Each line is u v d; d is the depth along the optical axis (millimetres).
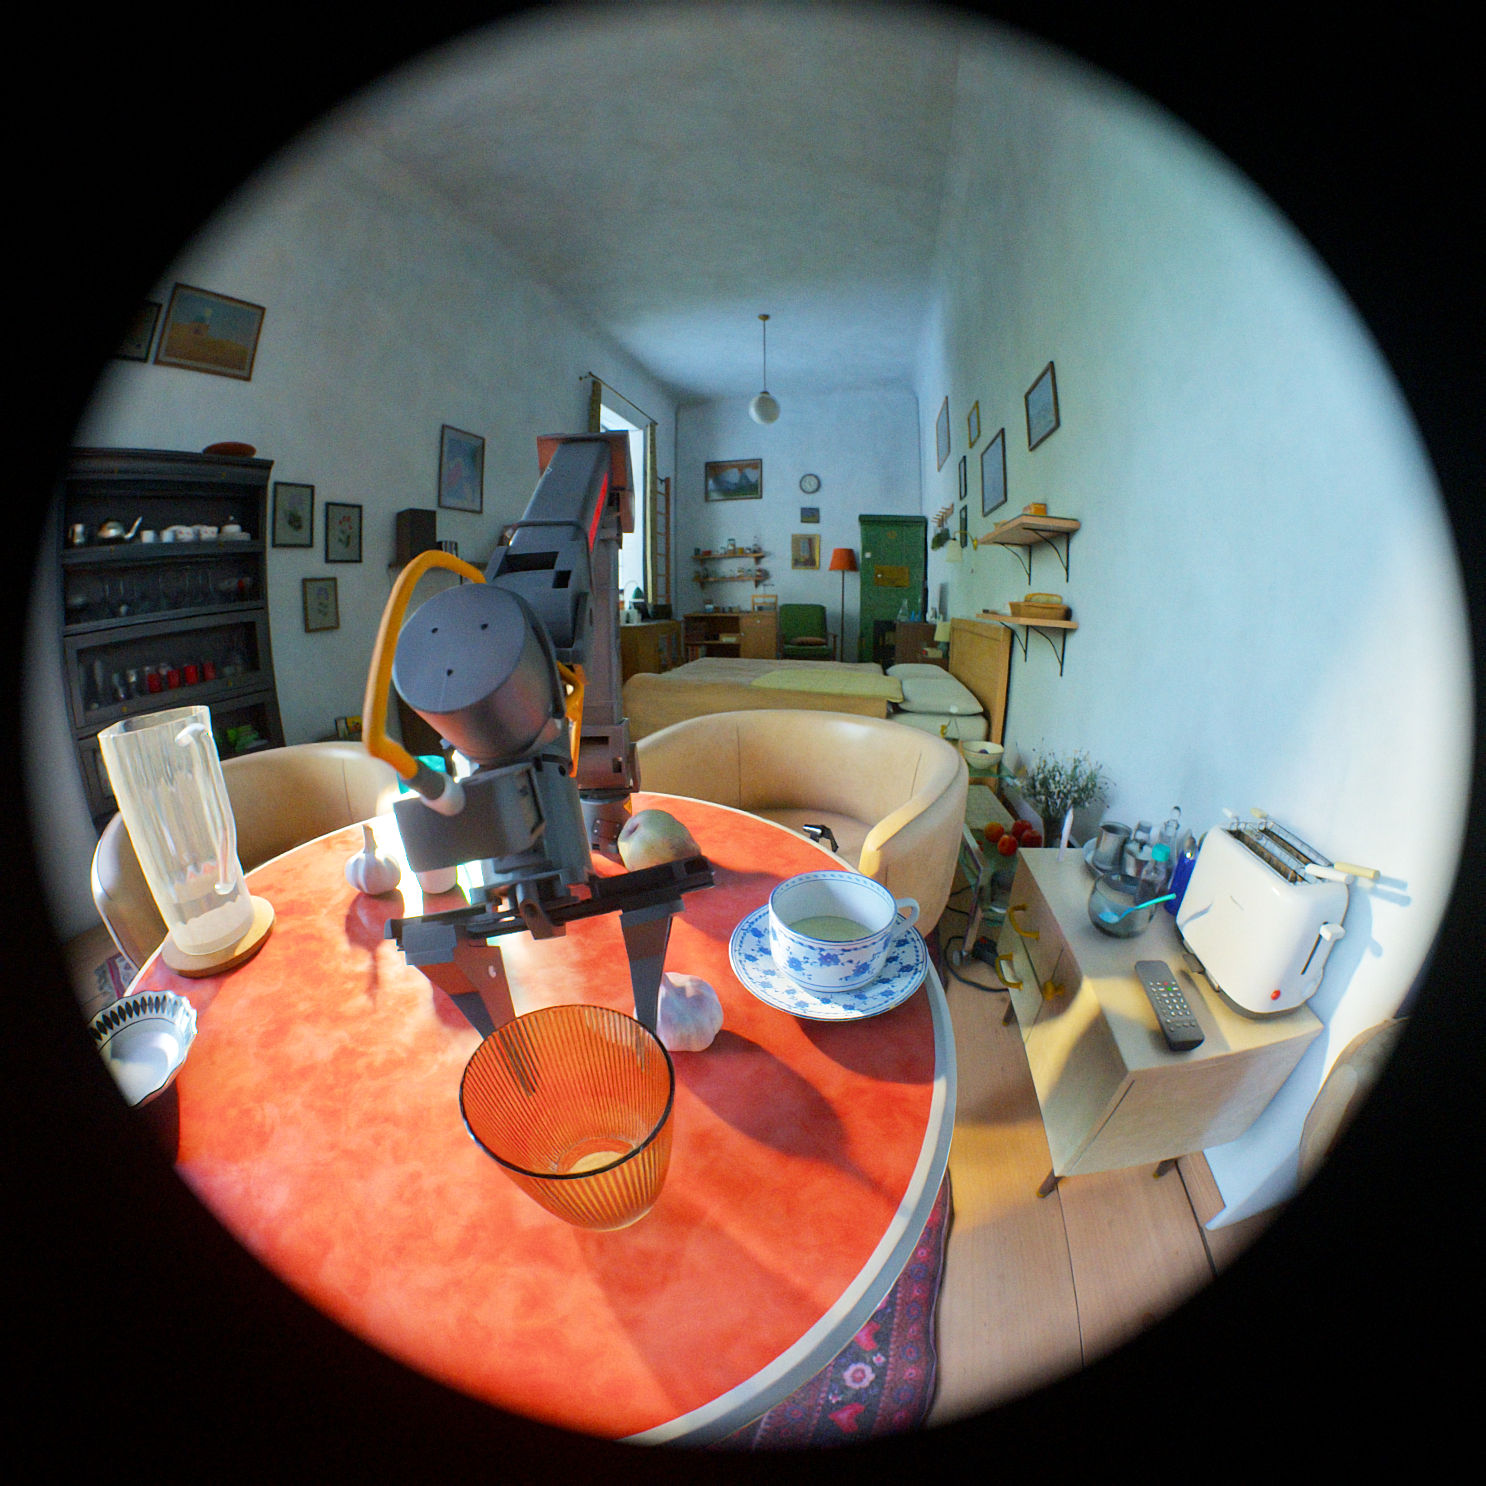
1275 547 513
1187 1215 358
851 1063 254
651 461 5332
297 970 266
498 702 176
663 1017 255
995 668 2309
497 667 174
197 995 197
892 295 3335
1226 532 647
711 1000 271
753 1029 285
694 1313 109
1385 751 295
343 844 477
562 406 3734
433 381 2335
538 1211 149
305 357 1453
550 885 212
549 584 259
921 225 2347
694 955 360
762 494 6217
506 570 281
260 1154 117
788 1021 292
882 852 619
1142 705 1021
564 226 2338
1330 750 405
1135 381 872
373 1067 208
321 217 1143
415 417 2280
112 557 696
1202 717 763
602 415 4656
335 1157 139
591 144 1605
